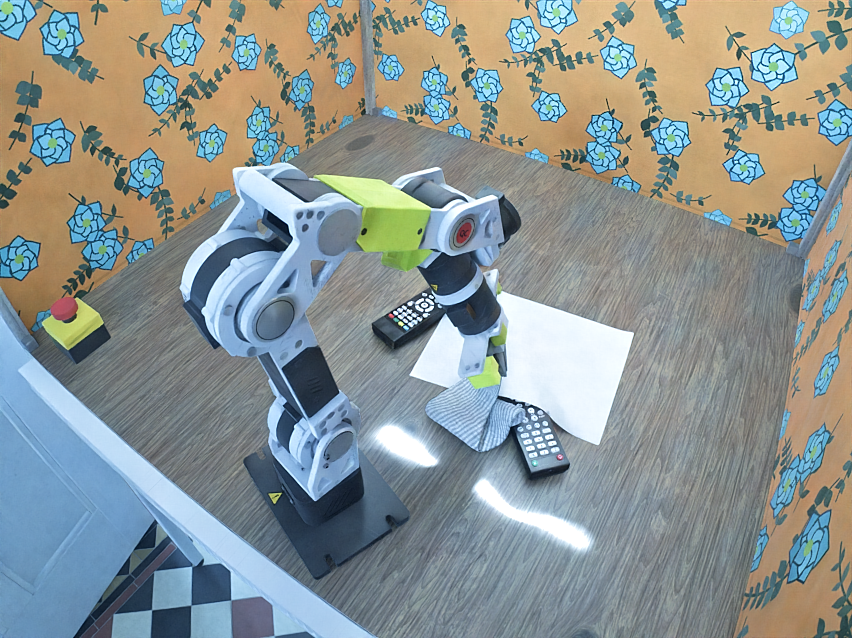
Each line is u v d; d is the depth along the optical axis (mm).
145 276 920
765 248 986
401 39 1203
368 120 1342
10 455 1006
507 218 582
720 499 624
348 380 761
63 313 740
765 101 864
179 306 866
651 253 967
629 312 858
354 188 434
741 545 581
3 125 662
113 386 747
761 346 804
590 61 1003
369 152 1222
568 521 612
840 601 340
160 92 861
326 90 1212
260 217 418
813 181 891
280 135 1148
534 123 1152
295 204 353
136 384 750
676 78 931
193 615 1326
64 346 750
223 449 679
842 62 756
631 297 883
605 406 727
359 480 599
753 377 760
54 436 1097
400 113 1335
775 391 741
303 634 1305
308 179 424
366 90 1324
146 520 1470
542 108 1121
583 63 1013
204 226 1023
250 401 733
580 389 749
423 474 658
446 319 841
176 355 791
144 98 840
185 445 681
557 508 624
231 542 594
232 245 379
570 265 940
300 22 1059
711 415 714
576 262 946
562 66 1041
